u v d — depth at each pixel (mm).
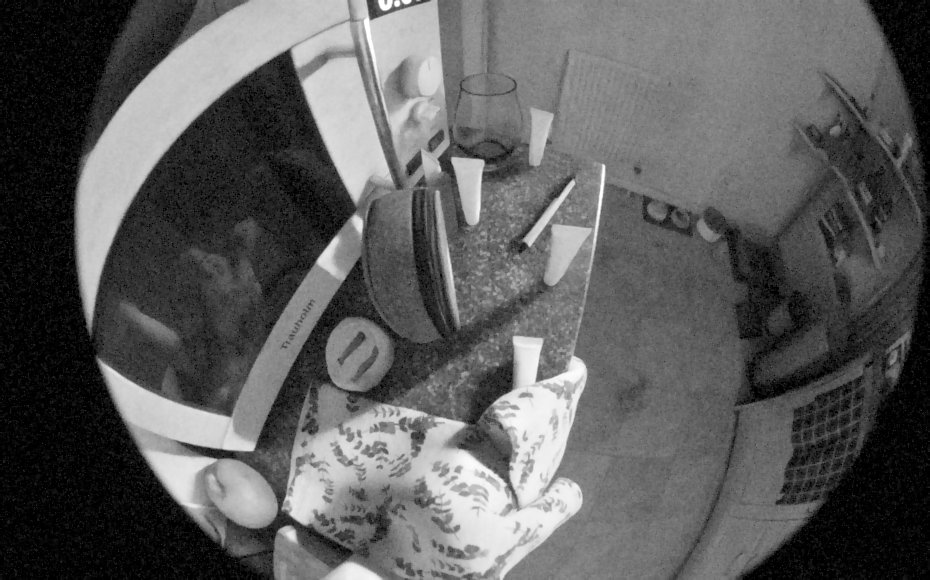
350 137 187
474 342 220
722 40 735
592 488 658
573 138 1431
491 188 330
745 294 1158
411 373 199
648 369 968
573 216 308
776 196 1115
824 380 291
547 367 208
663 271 1273
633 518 523
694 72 929
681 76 978
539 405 164
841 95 357
